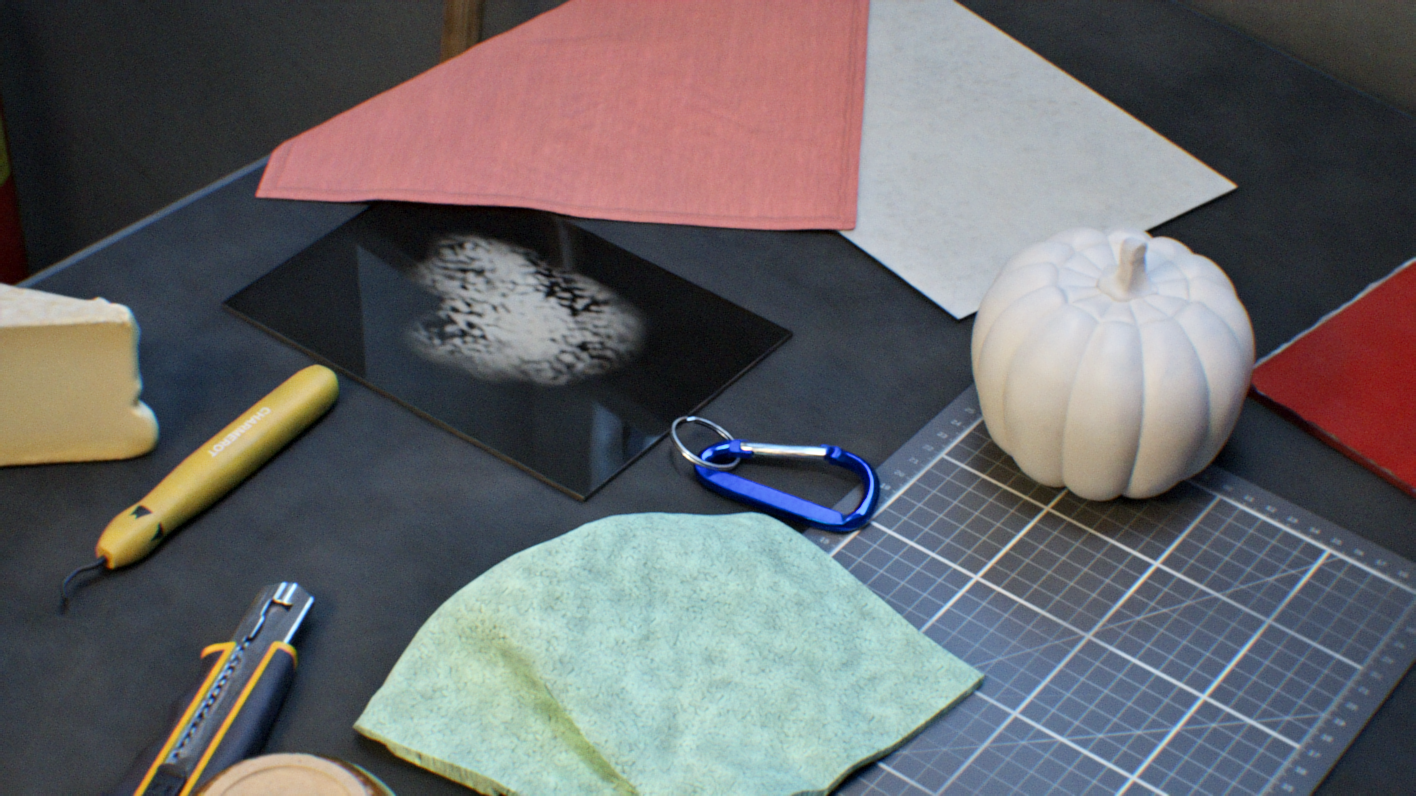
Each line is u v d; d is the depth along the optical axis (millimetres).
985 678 912
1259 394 1039
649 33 1248
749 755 867
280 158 1163
